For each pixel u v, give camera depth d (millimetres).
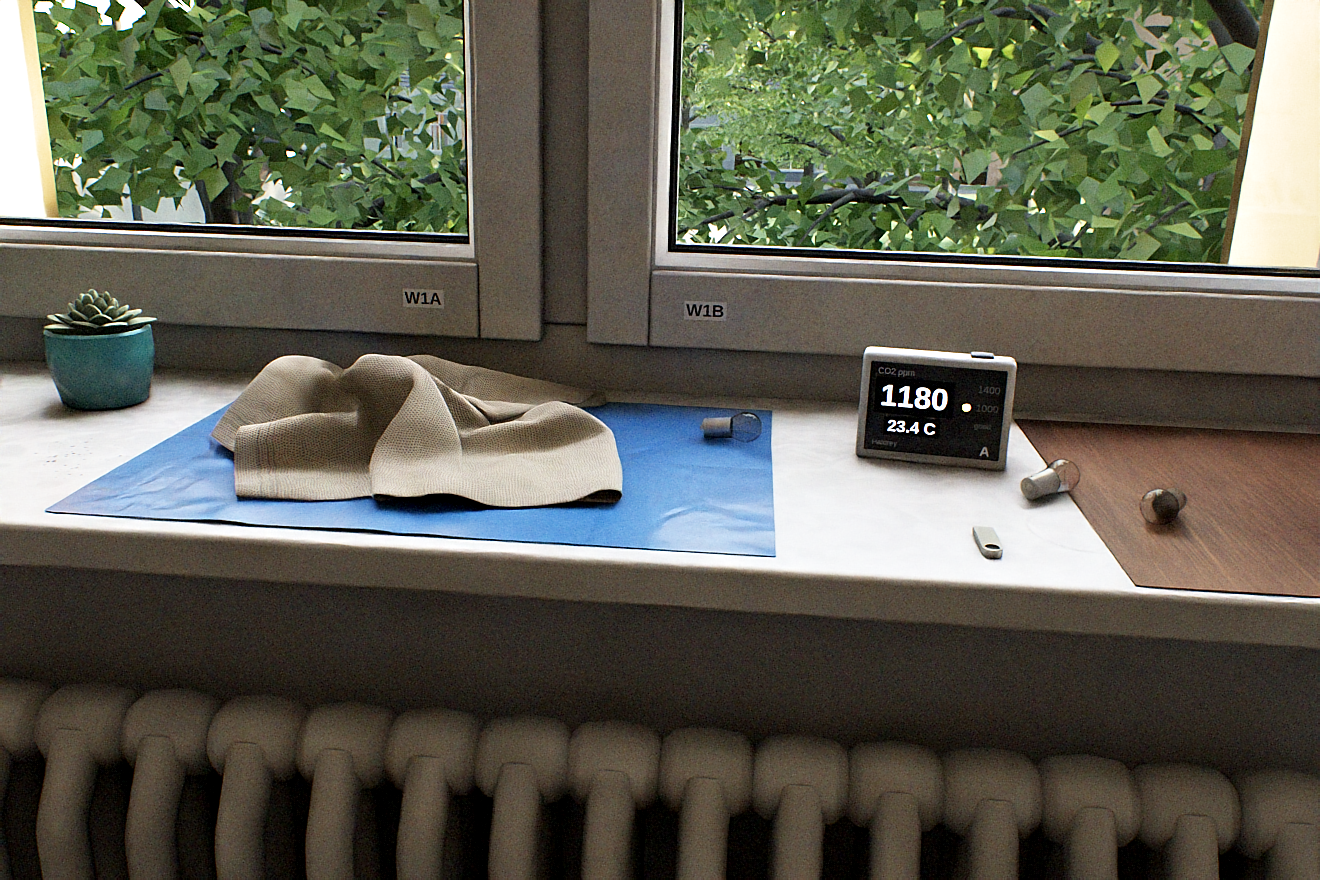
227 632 840
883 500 749
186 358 1036
